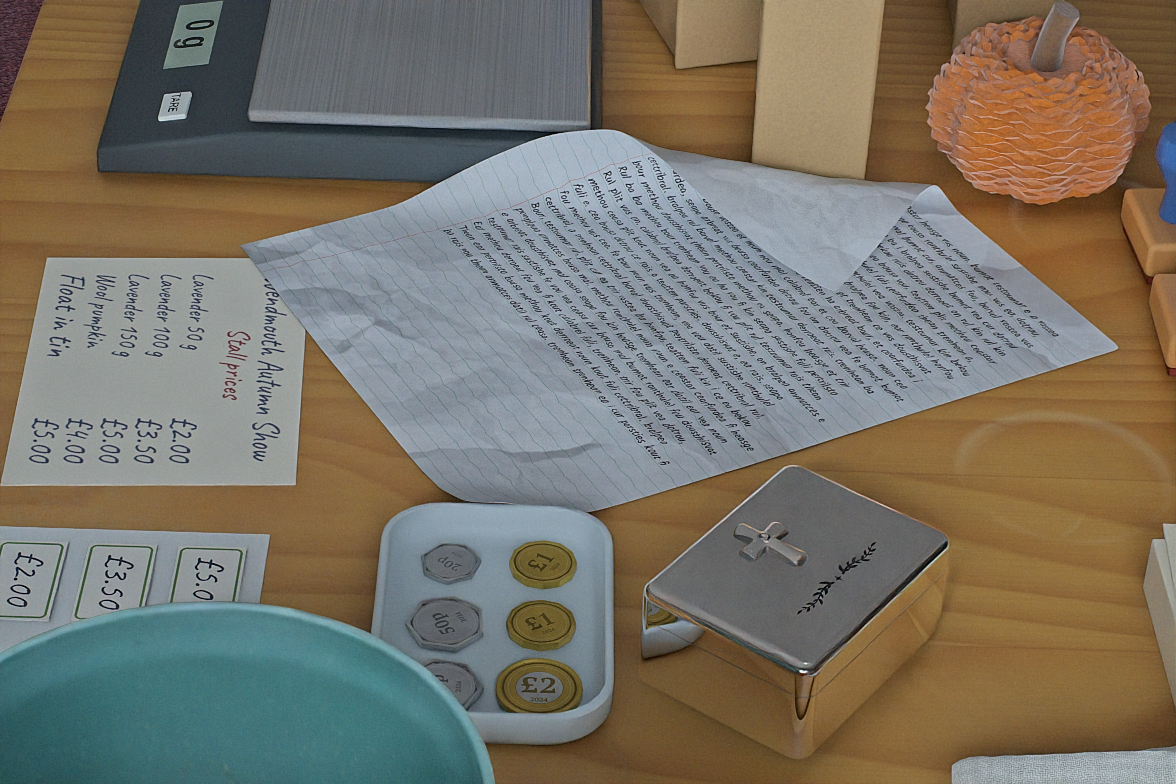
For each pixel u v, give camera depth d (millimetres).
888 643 910
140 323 1077
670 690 910
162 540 970
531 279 1111
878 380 1063
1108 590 967
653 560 971
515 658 922
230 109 1164
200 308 1086
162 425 1024
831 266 1121
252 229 1136
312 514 985
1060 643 943
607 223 1147
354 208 1152
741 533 918
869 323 1094
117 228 1133
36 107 1209
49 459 1005
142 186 1160
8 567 953
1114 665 935
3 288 1094
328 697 785
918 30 1295
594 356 1069
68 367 1051
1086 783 857
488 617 939
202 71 1195
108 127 1165
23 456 1005
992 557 979
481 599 946
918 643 933
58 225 1133
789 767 889
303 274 1107
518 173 1153
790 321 1094
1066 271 1132
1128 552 984
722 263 1126
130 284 1098
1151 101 1248
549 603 940
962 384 1063
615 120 1218
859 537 921
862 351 1078
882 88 1249
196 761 802
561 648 927
